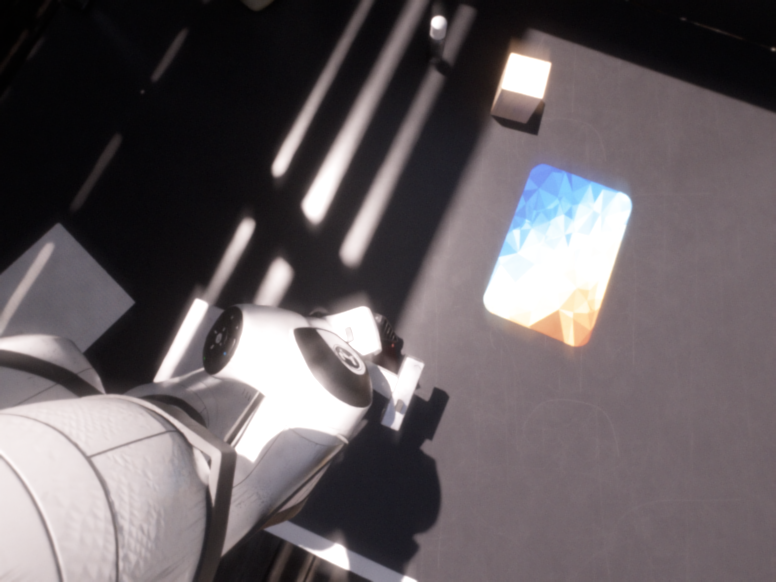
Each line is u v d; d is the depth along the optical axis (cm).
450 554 59.6
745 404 63.2
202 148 72.0
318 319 43.3
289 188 70.5
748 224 68.6
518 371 64.4
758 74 73.9
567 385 63.9
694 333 65.3
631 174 70.5
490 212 69.4
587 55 74.9
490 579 58.9
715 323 65.6
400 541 60.0
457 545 59.8
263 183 70.7
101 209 70.0
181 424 14.4
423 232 68.8
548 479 61.4
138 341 65.7
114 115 73.4
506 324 65.8
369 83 74.2
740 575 58.8
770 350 64.7
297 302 66.7
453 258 67.9
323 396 29.7
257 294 67.0
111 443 11.5
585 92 73.5
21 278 67.8
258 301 66.8
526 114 69.8
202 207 70.0
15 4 171.0
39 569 8.2
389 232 68.9
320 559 130.7
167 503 11.5
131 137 72.5
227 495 14.4
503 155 71.3
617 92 73.5
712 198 69.6
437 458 62.1
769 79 73.7
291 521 60.6
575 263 67.5
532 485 61.2
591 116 72.6
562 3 77.1
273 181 70.8
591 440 62.4
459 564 59.3
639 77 74.0
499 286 66.8
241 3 77.6
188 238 68.9
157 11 77.4
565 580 58.8
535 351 65.0
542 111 72.9
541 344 65.2
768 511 60.3
